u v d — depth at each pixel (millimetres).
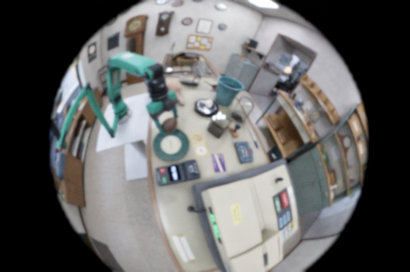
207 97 690
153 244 739
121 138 599
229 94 581
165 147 456
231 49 2030
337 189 546
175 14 772
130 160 1195
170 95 330
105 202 786
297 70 3817
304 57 1051
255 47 1743
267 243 151
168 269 530
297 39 607
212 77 872
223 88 556
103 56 830
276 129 1690
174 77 762
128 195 983
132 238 680
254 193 294
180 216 337
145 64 217
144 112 746
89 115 999
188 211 352
